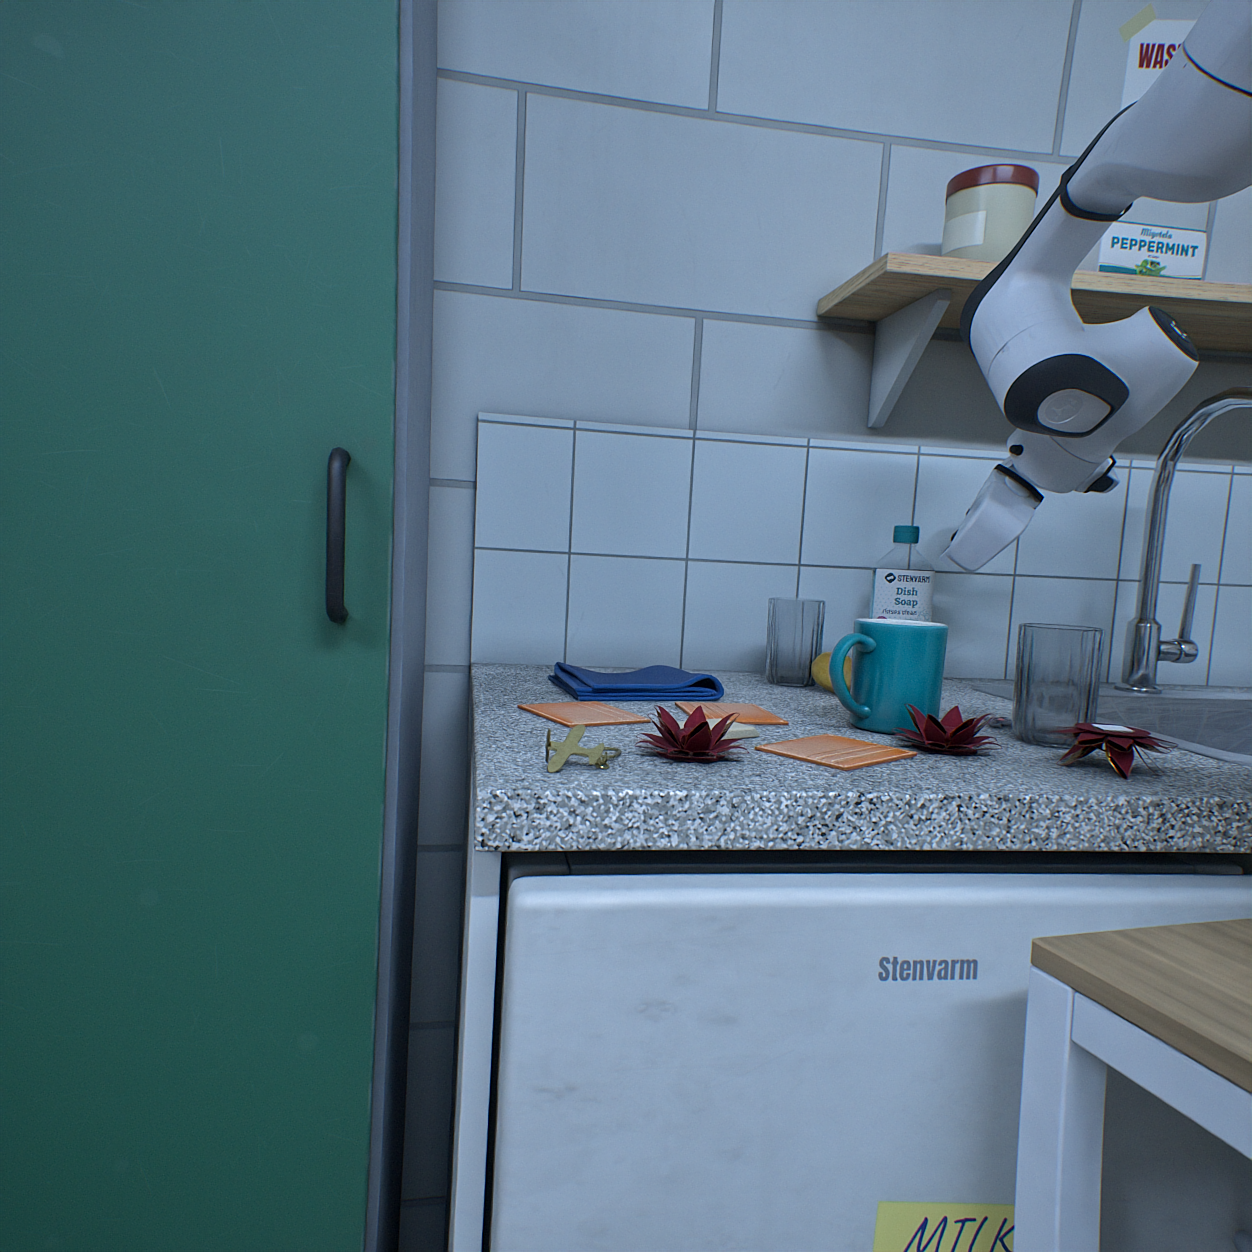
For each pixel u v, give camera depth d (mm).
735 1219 610
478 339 1136
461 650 1169
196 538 664
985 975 627
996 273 960
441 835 1187
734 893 593
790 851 677
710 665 1220
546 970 571
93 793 669
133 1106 696
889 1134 625
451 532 1152
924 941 616
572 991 575
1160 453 1192
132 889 680
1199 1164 669
